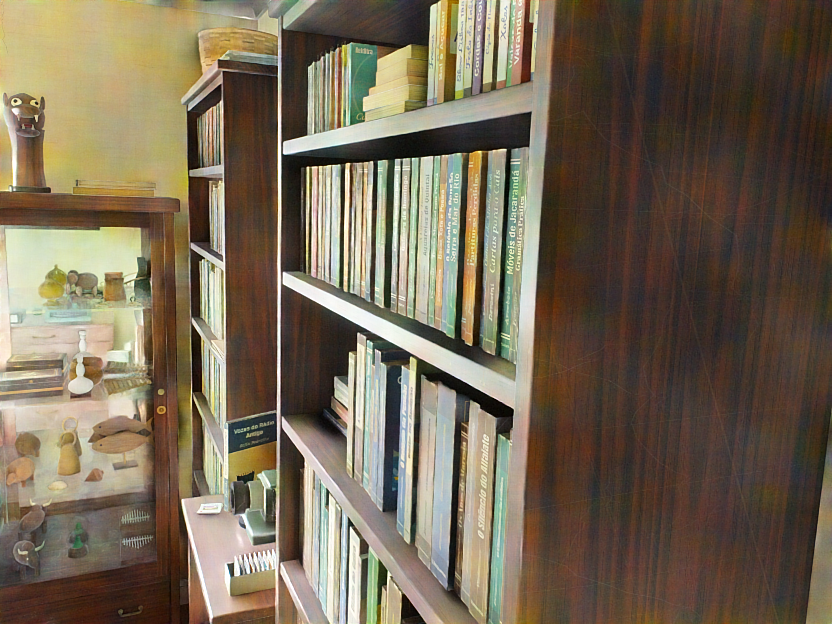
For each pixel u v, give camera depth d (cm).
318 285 106.2
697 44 52.1
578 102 48.8
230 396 186.1
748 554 63.1
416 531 81.4
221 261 188.0
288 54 118.0
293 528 131.9
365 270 94.1
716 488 60.2
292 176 121.4
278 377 127.1
